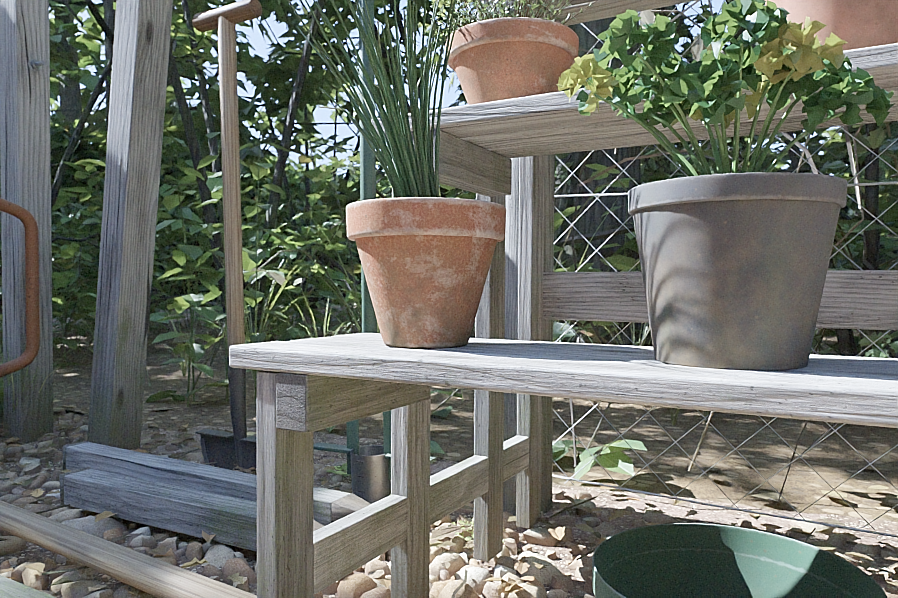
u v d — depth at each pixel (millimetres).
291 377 503
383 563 854
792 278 383
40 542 826
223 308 2811
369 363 466
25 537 844
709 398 357
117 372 1368
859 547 913
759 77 414
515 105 610
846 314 804
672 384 366
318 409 508
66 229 3228
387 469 1098
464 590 777
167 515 950
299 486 539
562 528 933
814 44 376
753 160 408
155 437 1512
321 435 1601
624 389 379
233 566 836
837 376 367
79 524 981
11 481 1184
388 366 458
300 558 541
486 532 847
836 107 383
